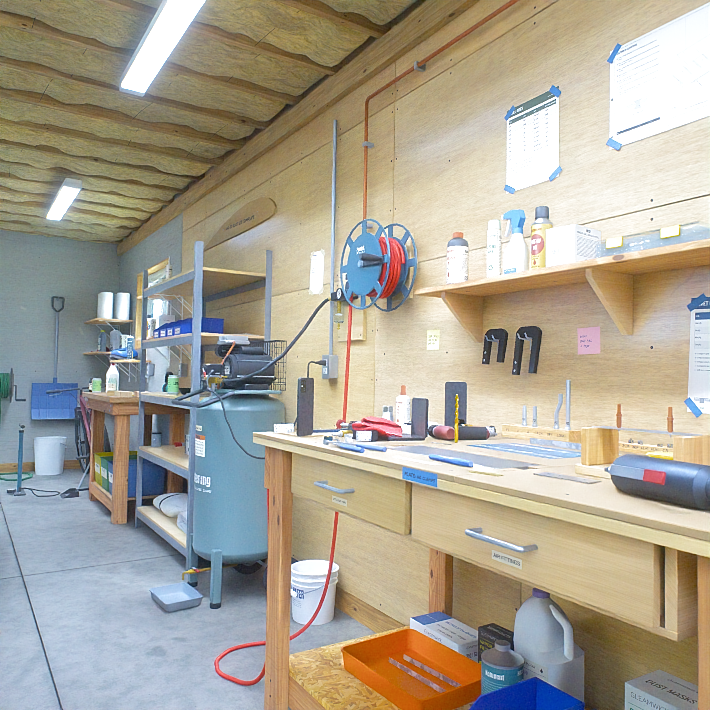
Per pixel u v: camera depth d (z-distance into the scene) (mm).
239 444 2868
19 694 2104
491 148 2160
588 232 1697
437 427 1816
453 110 2338
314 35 2739
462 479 1122
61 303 6925
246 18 2608
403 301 2467
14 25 2670
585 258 1686
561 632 1645
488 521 1120
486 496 1070
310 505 3173
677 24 1604
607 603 912
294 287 3413
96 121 3735
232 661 2366
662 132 1630
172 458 3810
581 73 1853
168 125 3812
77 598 2995
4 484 5942
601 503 910
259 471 2991
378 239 2406
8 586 3147
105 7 2552
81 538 4068
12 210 5717
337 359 2983
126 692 2126
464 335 2244
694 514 847
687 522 798
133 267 6687
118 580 3262
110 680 2207
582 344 1814
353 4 2460
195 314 3420
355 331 2831
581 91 1850
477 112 2227
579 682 1614
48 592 3070
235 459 2953
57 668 2290
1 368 6608
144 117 3658
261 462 2998
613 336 1731
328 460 1530
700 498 863
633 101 1702
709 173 1523
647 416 1638
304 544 3213
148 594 3063
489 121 2173
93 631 2619
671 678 1425
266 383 3065
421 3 2528
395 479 1361
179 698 2092
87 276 7071
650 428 1630
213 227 4566
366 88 2857
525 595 1965
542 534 1016
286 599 1837
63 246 6947
